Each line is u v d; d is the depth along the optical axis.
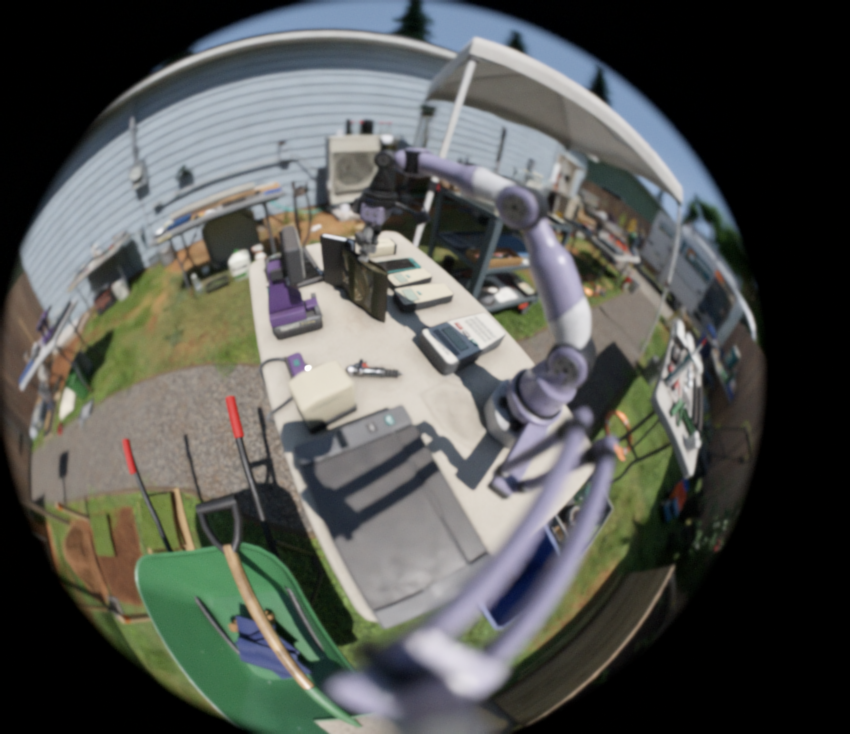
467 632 0.620
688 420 0.446
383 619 0.217
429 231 2.654
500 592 0.737
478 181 0.247
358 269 0.541
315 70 1.163
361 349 0.562
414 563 0.267
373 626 0.671
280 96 1.376
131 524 0.709
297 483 0.389
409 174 0.322
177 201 1.883
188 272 2.103
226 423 1.194
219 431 1.162
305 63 1.001
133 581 0.473
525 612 0.069
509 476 0.323
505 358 0.573
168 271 2.177
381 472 0.342
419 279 0.691
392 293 0.685
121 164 0.802
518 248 1.473
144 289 1.987
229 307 1.728
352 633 0.640
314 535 0.916
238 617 0.391
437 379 0.527
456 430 0.462
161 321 1.638
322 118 1.912
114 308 1.816
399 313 0.638
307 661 0.358
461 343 0.526
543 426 0.370
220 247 1.991
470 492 0.393
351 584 0.294
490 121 2.429
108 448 0.928
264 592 0.512
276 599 0.504
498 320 1.751
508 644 0.054
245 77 0.865
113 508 0.711
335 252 0.594
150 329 1.585
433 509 0.313
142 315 1.699
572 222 1.823
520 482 0.295
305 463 0.348
